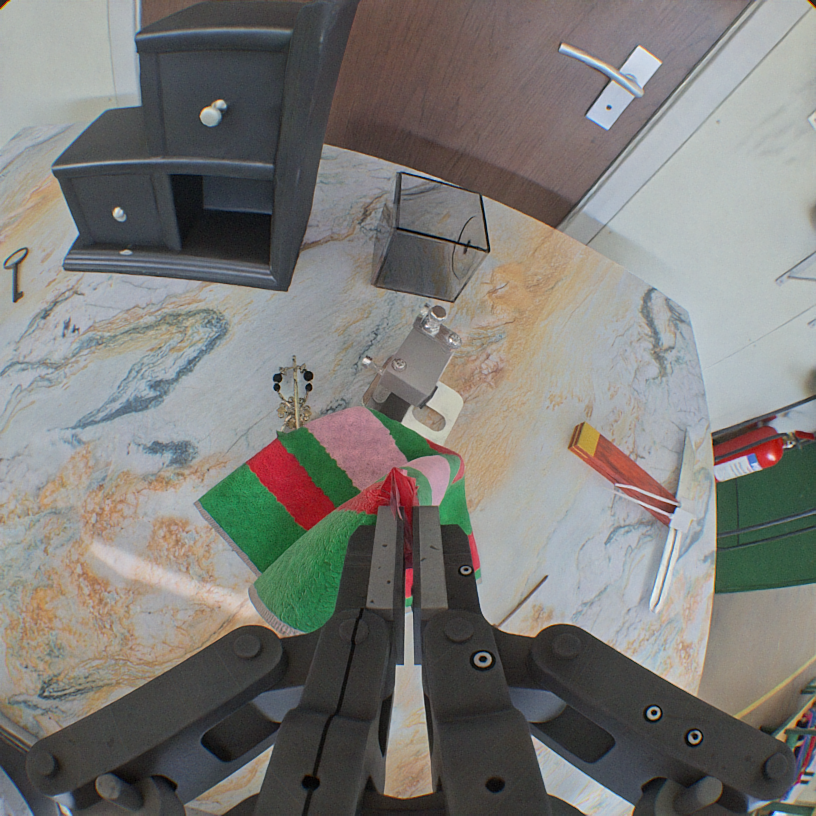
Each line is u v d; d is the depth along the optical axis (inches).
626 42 10.57
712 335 28.39
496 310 14.42
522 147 18.89
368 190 14.79
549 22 10.99
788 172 11.95
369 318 12.64
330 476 10.34
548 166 19.69
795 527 36.90
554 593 11.36
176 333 10.51
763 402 35.24
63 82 11.61
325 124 9.34
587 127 16.35
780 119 9.36
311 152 8.45
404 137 19.70
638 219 20.65
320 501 10.18
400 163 21.62
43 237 9.68
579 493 12.87
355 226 13.86
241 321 11.29
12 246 9.05
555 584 11.48
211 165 7.69
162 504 8.92
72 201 7.59
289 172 7.61
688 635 12.42
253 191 11.09
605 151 17.44
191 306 10.93
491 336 13.90
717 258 20.83
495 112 17.05
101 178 7.26
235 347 10.97
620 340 16.36
